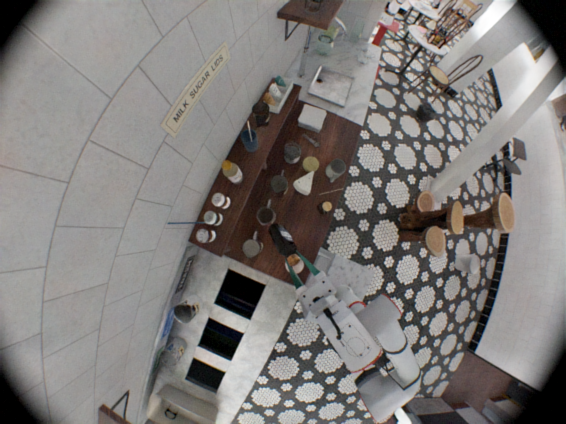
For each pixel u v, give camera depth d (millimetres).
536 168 1225
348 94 864
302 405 1450
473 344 1426
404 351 338
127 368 419
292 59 879
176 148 392
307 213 798
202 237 569
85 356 235
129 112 226
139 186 322
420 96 1937
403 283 1634
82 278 227
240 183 682
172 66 255
